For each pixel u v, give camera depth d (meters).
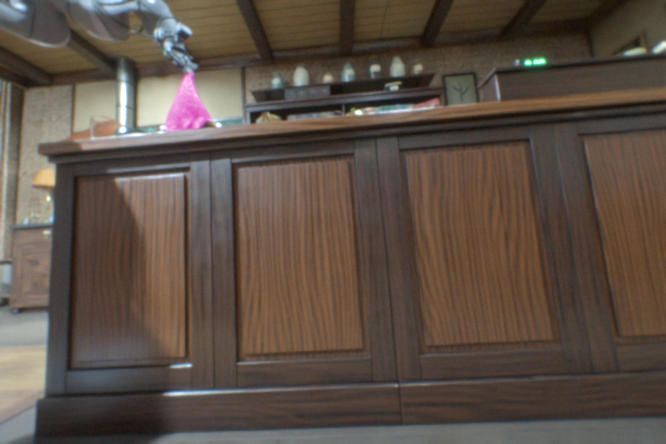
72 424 0.707
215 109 3.006
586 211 0.704
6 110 2.916
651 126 0.718
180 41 0.961
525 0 2.521
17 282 2.354
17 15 0.826
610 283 0.687
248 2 2.226
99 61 2.790
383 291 0.712
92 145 0.767
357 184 0.751
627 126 0.722
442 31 2.842
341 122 0.732
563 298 0.685
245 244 0.749
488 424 0.648
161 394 0.704
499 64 2.875
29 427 0.756
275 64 3.024
